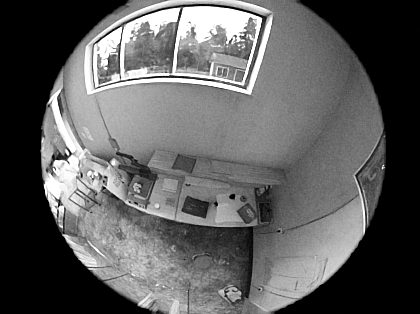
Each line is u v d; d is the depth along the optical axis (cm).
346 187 34.3
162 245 130.5
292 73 46.2
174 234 152.9
